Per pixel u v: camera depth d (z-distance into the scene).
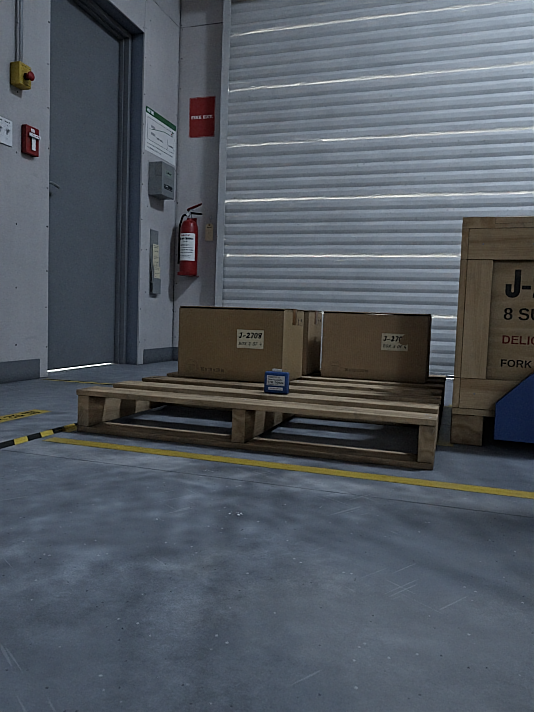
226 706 0.542
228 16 4.006
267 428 1.762
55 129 3.239
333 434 1.817
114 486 1.204
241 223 4.098
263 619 0.699
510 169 3.556
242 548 0.909
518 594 0.786
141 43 3.775
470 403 1.718
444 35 3.646
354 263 3.855
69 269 3.421
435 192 3.691
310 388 1.940
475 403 1.713
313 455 1.511
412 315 2.209
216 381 2.046
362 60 3.802
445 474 1.389
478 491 1.257
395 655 0.634
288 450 1.532
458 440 1.734
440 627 0.695
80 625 0.672
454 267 3.667
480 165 3.601
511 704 0.559
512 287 1.683
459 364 1.721
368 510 1.109
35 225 2.901
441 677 0.597
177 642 0.644
